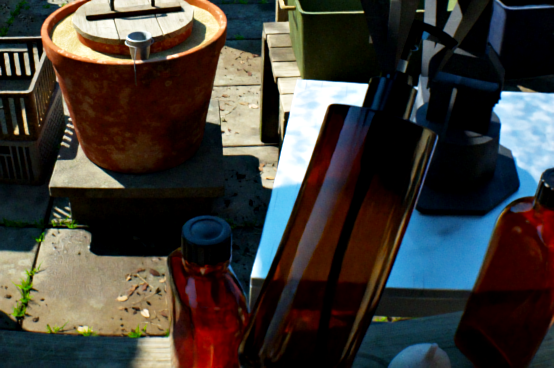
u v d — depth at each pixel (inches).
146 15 73.02
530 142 34.88
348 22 65.54
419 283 25.95
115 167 73.03
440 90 31.86
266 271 27.87
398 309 26.44
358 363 20.19
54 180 72.25
